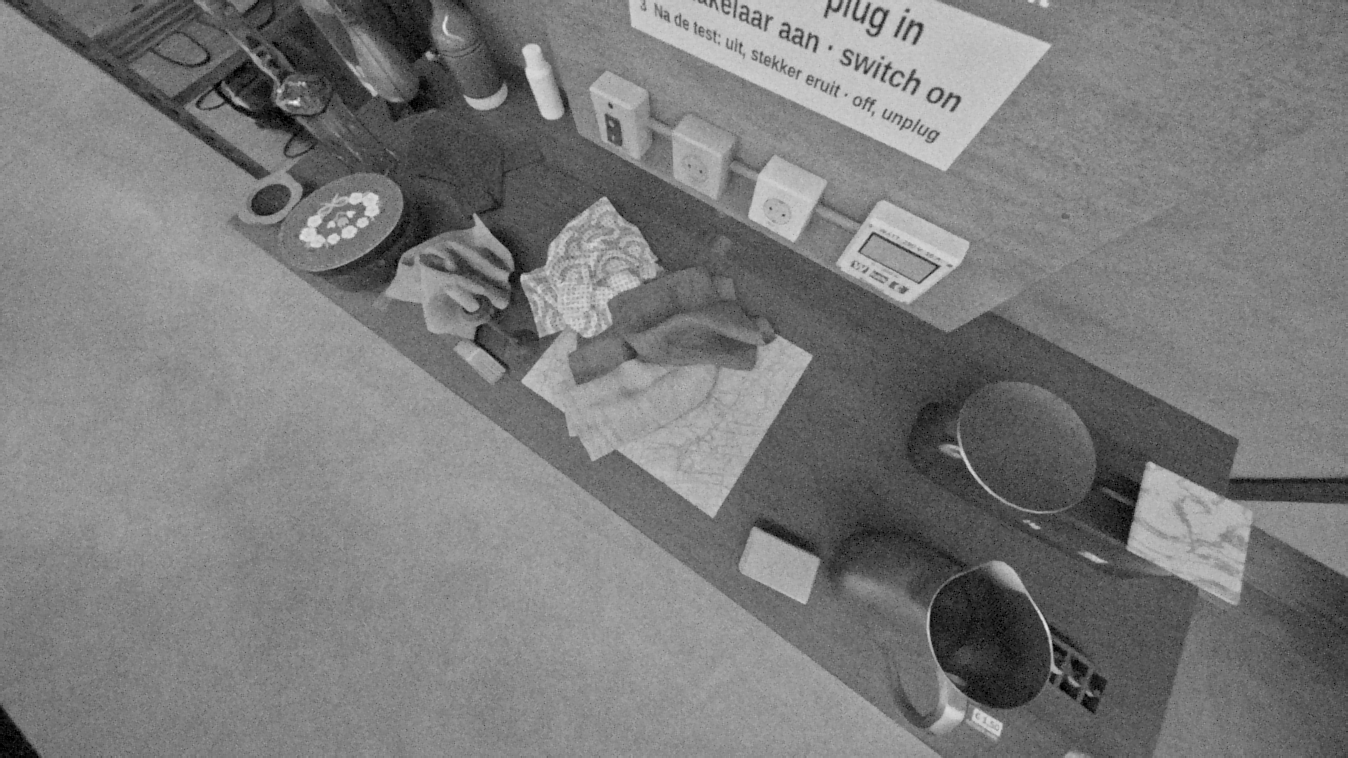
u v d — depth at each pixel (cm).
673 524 51.5
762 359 57.9
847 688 119.0
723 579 49.5
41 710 121.0
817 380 57.0
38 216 176.8
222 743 117.7
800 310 60.3
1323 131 39.2
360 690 121.0
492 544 132.7
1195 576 39.3
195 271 166.7
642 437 54.9
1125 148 30.3
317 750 116.8
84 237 172.9
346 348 155.0
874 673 46.3
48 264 169.1
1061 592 48.4
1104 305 66.6
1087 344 74.7
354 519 135.9
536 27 89.4
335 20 75.3
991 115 33.5
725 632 123.9
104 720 119.9
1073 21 26.6
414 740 117.1
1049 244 39.5
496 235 64.9
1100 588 48.5
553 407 56.5
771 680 119.9
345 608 127.8
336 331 157.3
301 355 154.4
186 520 136.8
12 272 168.2
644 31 46.1
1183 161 29.1
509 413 56.3
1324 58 22.3
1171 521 40.9
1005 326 58.9
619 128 56.1
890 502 51.9
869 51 34.8
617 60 52.1
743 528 51.2
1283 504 92.2
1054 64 28.8
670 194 67.2
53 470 142.8
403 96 70.2
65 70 204.3
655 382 54.8
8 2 61.5
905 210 45.7
